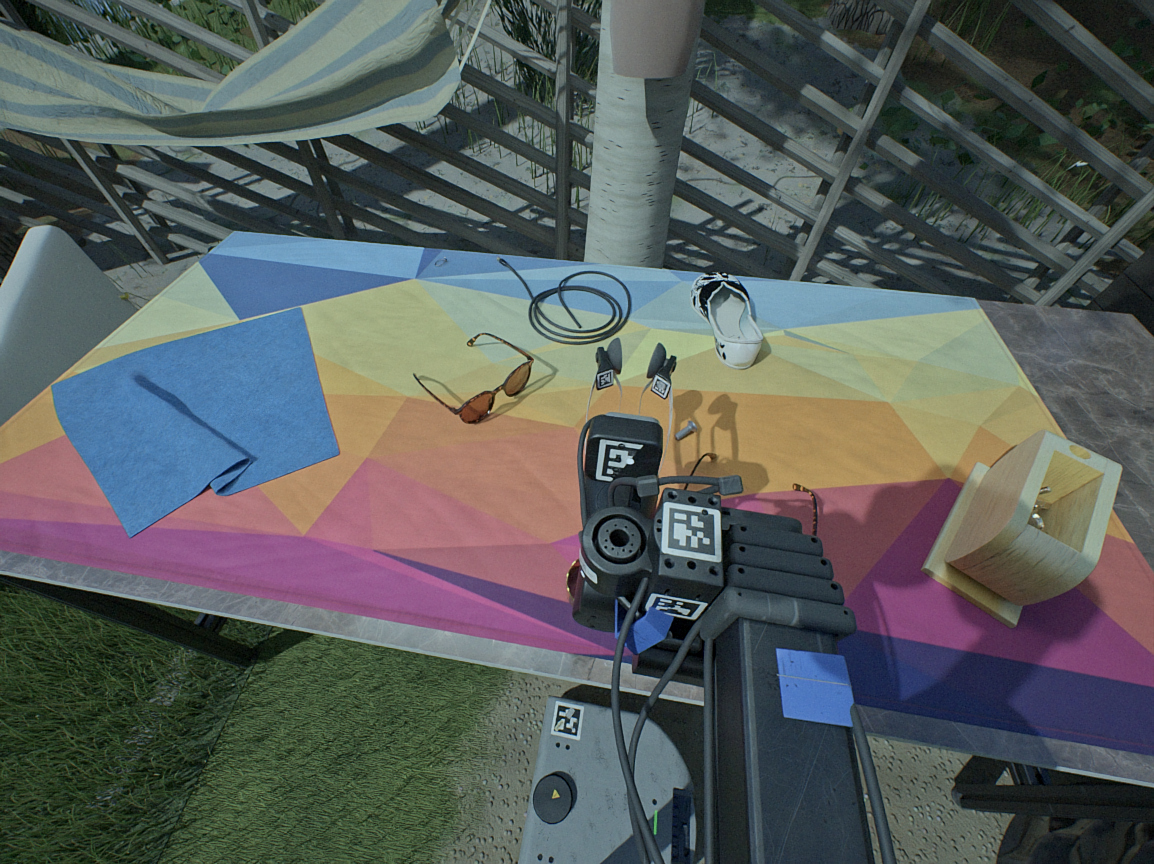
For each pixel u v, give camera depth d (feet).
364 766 3.303
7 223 8.236
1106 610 1.575
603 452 1.031
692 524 0.777
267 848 3.027
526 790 3.217
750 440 2.037
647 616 0.833
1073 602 1.593
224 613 1.582
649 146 4.181
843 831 0.547
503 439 2.043
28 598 3.952
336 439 2.044
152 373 2.297
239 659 3.539
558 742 2.963
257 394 2.206
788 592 0.713
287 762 3.317
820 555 0.767
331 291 2.739
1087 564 1.325
